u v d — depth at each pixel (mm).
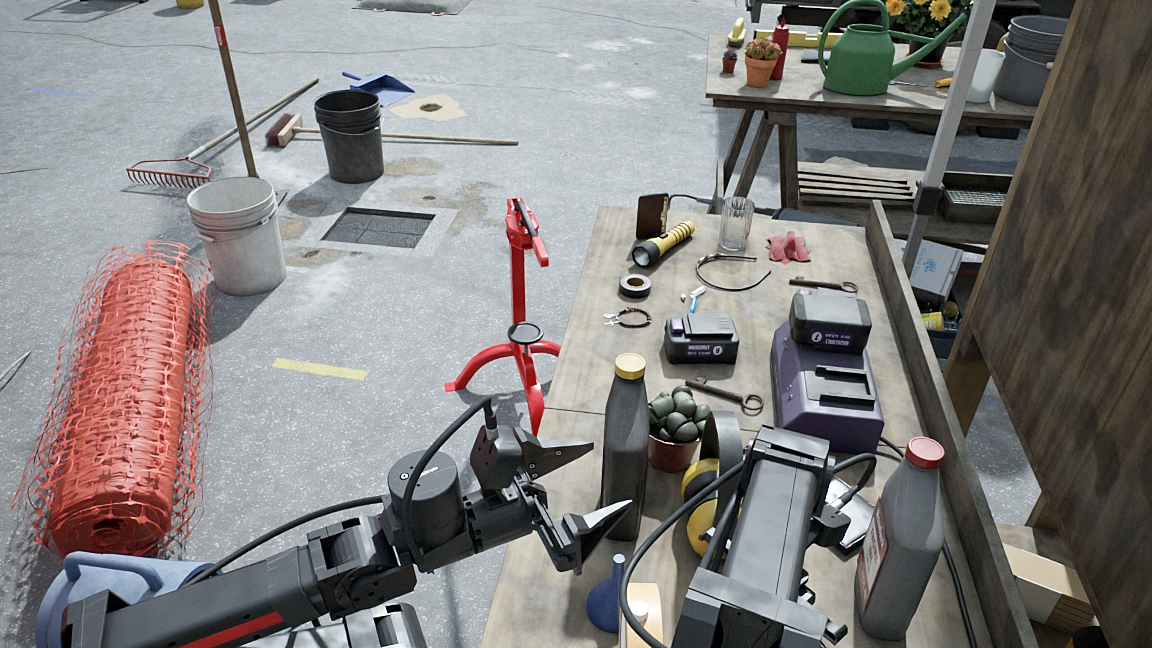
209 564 1801
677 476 1203
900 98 2746
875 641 985
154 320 2554
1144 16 1188
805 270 1695
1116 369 1168
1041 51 2616
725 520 711
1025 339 1472
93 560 1659
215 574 1846
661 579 1053
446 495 711
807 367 1303
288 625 722
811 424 1226
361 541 737
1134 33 1210
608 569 1064
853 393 1250
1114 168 1228
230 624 692
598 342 1472
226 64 3367
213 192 3112
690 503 786
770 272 1681
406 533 697
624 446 1006
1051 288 1391
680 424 1152
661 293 1611
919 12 2935
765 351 1461
